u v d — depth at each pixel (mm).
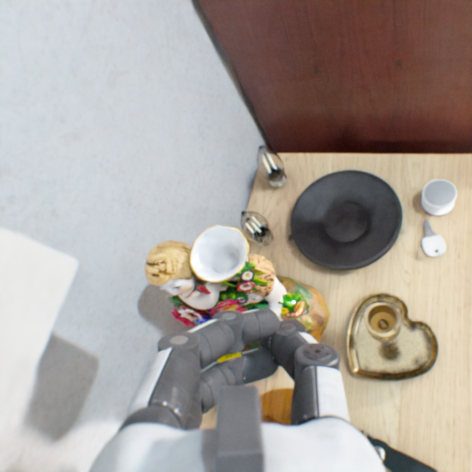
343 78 452
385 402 397
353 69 436
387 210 463
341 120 525
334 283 464
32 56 243
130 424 142
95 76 291
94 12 285
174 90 385
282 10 383
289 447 123
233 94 505
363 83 453
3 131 230
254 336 240
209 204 469
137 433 128
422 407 385
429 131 510
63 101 267
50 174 262
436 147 539
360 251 452
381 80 443
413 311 425
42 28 248
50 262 106
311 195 501
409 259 450
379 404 397
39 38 246
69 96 271
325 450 129
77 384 299
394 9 359
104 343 323
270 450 120
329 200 497
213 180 474
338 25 387
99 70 294
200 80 428
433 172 487
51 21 253
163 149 376
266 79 479
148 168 357
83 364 303
